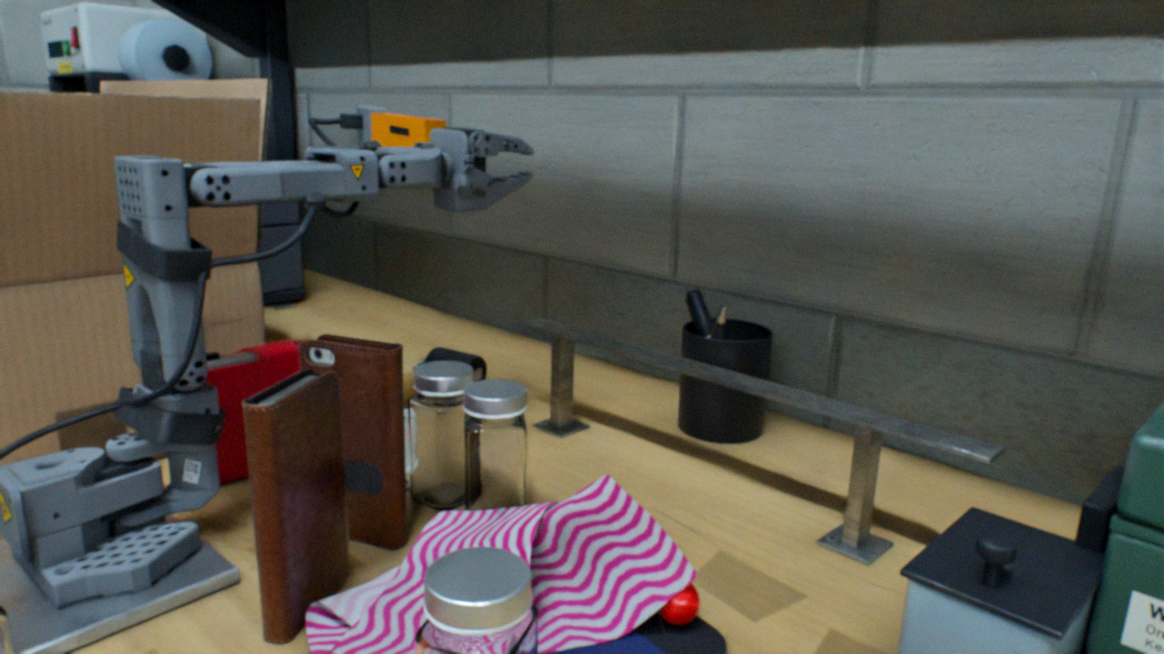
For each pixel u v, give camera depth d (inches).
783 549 22.45
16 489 17.86
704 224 34.12
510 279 43.59
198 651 17.65
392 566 21.12
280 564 17.47
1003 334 26.52
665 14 33.76
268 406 16.52
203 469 21.16
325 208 22.03
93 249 24.11
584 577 18.93
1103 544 17.07
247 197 20.11
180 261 18.95
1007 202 25.79
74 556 18.99
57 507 18.51
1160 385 23.72
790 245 31.45
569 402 30.46
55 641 17.21
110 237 24.31
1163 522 15.37
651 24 34.34
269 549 17.34
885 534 23.42
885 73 27.81
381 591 19.10
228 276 27.51
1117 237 23.86
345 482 19.80
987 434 27.41
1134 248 23.61
